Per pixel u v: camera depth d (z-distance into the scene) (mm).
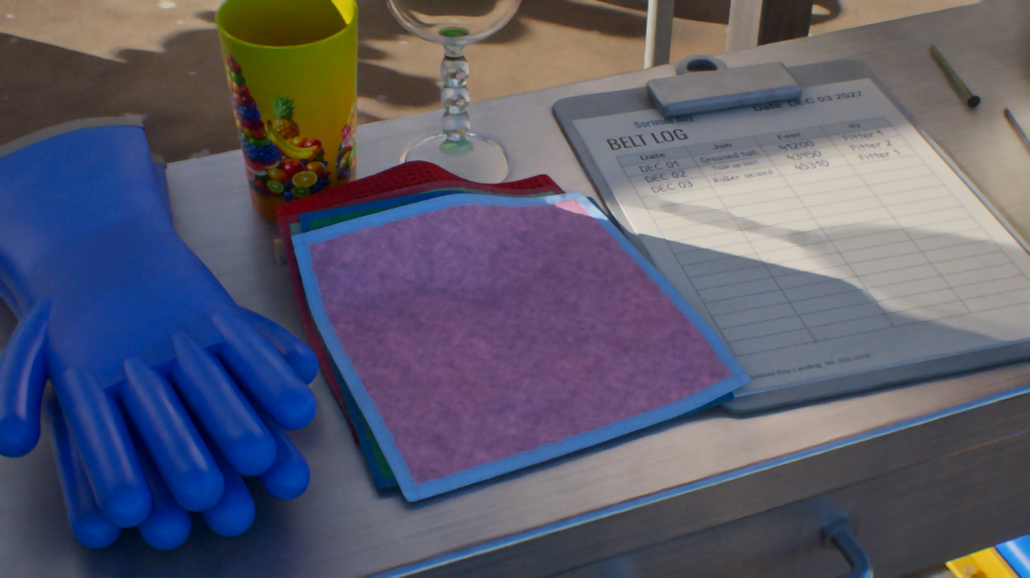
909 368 800
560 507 724
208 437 717
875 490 846
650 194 923
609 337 809
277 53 820
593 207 905
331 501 726
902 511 870
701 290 849
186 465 667
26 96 2699
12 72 2765
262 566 693
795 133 979
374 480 731
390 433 750
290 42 900
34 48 2835
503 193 903
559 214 897
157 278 771
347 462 746
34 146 882
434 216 846
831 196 923
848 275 861
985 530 917
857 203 917
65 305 758
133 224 811
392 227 838
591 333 812
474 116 1002
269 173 879
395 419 758
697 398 777
